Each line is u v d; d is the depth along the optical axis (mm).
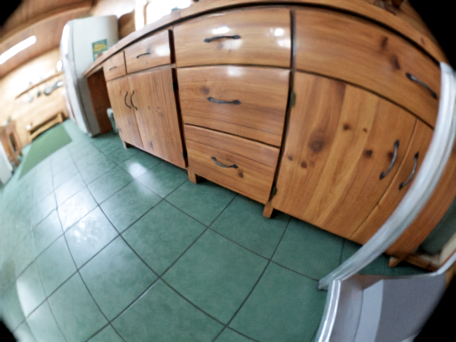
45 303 268
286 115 455
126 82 826
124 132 1204
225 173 734
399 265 345
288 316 379
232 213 786
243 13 311
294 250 596
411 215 141
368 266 434
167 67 615
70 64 1081
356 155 351
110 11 1210
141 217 776
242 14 314
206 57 472
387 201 321
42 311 219
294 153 485
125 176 1058
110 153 1358
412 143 199
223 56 438
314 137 416
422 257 212
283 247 615
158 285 504
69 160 1341
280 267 545
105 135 1779
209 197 879
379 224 366
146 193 917
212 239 675
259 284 500
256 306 432
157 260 592
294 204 587
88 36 1057
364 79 236
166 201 866
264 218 749
